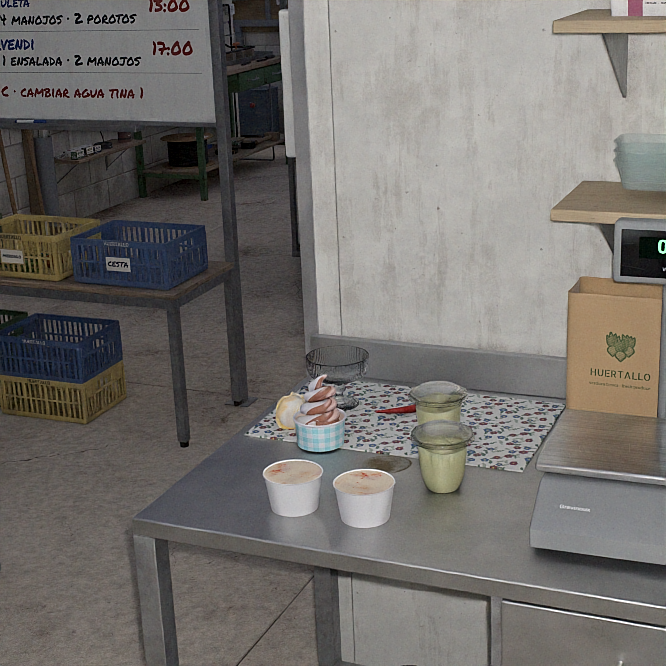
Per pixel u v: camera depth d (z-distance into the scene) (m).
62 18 4.683
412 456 2.117
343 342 2.500
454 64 2.263
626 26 1.880
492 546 1.806
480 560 1.768
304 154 2.434
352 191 2.420
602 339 2.114
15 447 4.550
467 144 2.299
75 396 5.035
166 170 8.713
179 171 8.655
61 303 6.347
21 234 4.532
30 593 3.523
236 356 4.785
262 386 5.059
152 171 8.732
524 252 2.319
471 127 2.286
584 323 2.119
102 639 3.277
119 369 4.913
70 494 4.145
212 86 4.521
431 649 2.671
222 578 3.563
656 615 1.636
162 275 4.341
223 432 4.609
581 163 2.226
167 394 5.015
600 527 1.744
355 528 1.878
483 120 2.273
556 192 2.260
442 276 2.399
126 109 4.693
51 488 4.196
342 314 2.510
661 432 1.916
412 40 2.281
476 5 2.214
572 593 1.676
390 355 2.467
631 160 2.189
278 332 5.732
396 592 2.663
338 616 2.703
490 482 2.013
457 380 2.425
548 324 2.343
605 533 1.736
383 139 2.362
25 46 4.786
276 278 6.627
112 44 4.632
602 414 1.995
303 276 2.517
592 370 2.139
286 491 1.904
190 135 8.893
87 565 3.669
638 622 1.657
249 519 1.921
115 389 4.896
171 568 3.632
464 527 1.867
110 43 4.634
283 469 1.954
